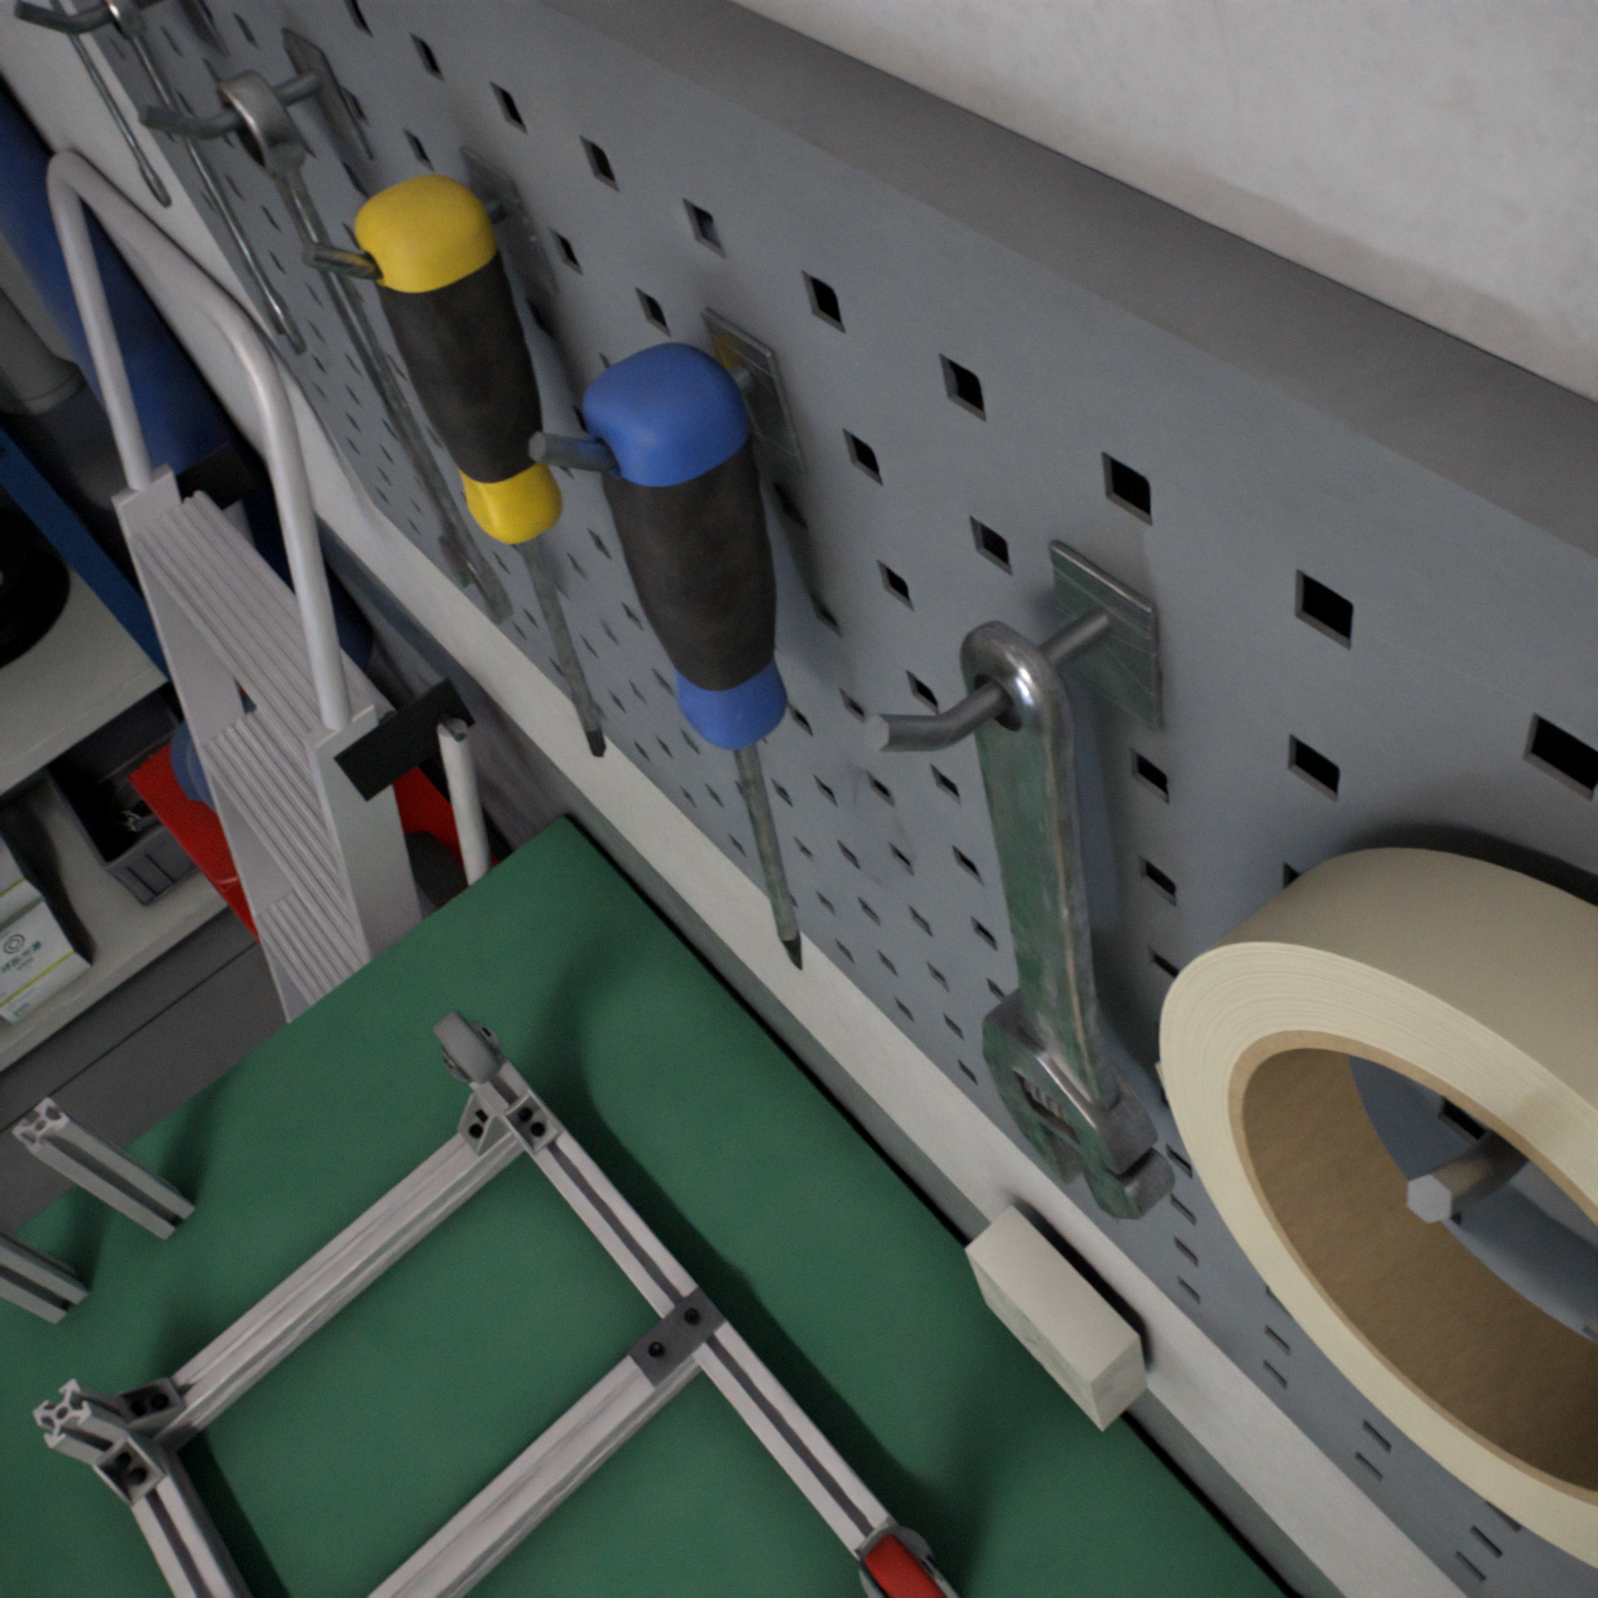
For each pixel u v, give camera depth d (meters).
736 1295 1.044
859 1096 1.027
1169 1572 0.896
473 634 1.112
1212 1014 0.244
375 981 1.257
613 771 0.991
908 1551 0.779
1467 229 0.186
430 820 2.031
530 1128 1.110
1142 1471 0.930
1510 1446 0.242
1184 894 0.325
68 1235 1.180
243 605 1.323
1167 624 0.259
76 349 1.413
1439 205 0.187
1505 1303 0.261
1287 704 0.245
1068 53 0.222
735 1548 0.953
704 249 0.313
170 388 1.450
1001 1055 0.390
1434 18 0.171
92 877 2.406
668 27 0.285
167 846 2.306
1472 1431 0.247
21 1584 1.033
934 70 0.250
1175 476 0.229
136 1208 1.125
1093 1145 0.373
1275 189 0.207
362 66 0.416
